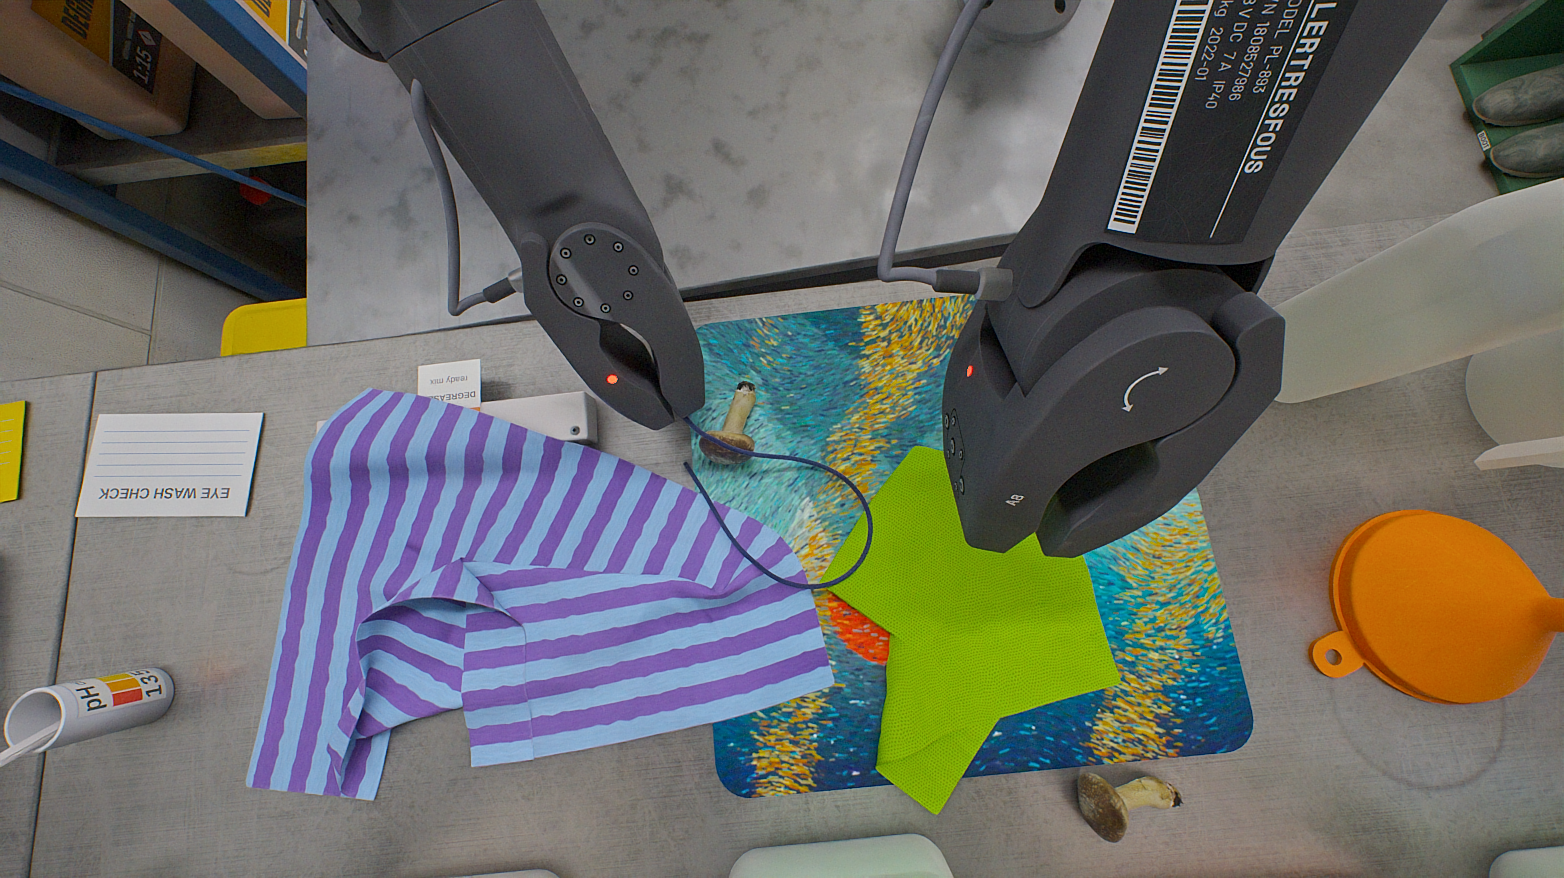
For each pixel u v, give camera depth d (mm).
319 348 423
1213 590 362
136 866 360
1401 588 336
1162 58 129
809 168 465
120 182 825
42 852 364
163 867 359
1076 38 478
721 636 368
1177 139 134
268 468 407
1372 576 346
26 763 375
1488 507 368
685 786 356
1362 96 123
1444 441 377
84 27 710
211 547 398
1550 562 360
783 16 494
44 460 415
